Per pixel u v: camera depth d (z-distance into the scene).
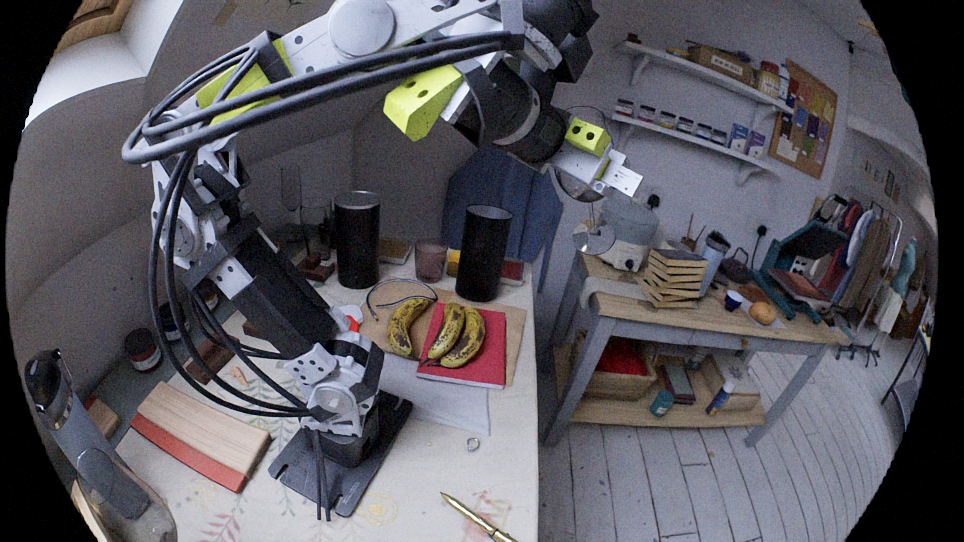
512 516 0.373
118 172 0.346
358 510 0.352
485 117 0.213
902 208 2.051
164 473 0.300
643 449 1.397
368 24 0.181
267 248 0.317
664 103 1.237
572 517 1.097
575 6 0.193
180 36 0.280
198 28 0.298
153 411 0.358
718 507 1.069
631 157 1.364
